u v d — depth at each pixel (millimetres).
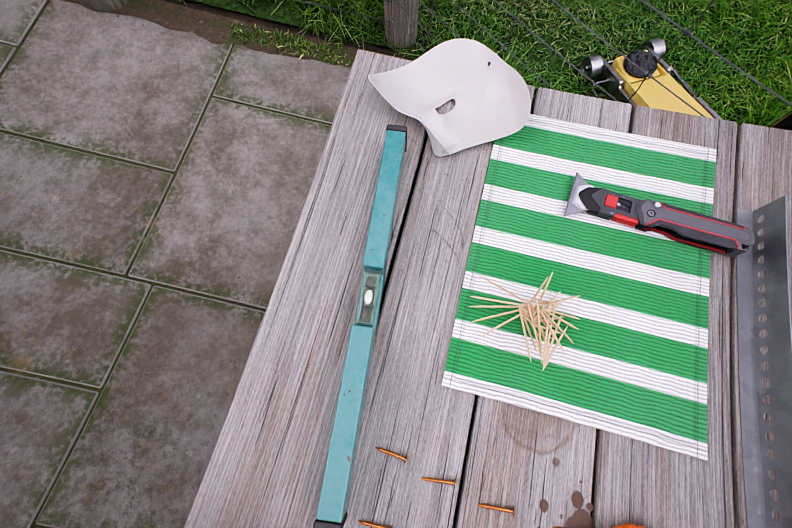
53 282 1304
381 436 440
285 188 1408
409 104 550
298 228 509
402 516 420
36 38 1568
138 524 1120
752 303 487
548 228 508
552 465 435
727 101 1507
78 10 1609
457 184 529
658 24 1612
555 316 448
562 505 425
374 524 414
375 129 552
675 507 427
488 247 500
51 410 1199
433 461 434
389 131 496
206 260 1330
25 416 1195
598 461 439
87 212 1374
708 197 522
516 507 424
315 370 459
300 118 1496
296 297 483
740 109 1478
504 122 538
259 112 1495
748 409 454
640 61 1444
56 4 1614
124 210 1378
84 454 1166
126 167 1424
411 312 480
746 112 1502
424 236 508
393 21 1482
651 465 437
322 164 535
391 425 444
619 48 1585
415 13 1474
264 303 1291
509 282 487
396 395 453
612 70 1459
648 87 1406
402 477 430
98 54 1555
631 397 452
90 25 1591
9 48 1550
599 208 499
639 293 485
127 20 1602
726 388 460
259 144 1457
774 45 1587
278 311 478
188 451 1168
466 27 1594
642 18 1612
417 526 418
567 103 566
